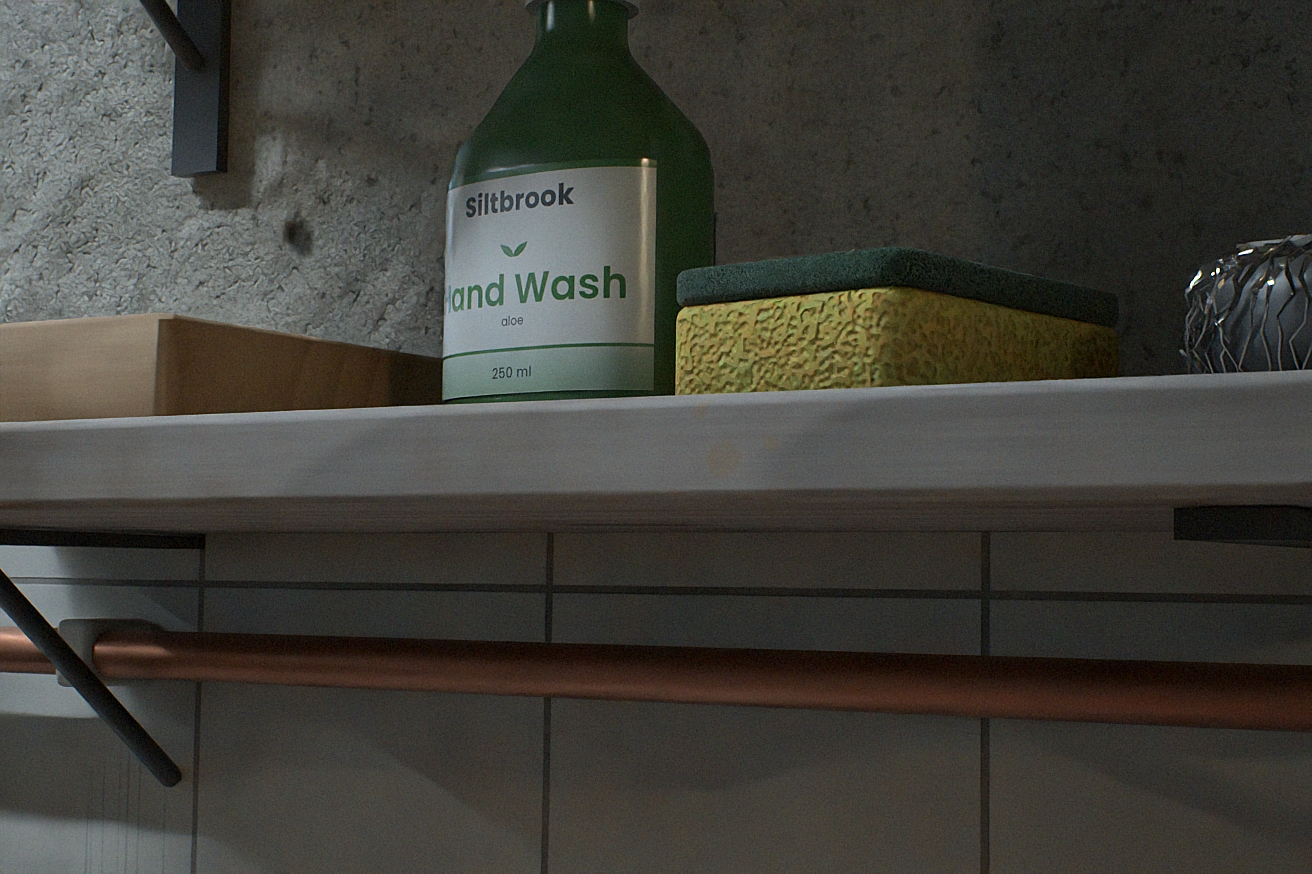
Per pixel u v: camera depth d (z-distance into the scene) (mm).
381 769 704
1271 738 555
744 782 634
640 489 422
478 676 650
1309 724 524
